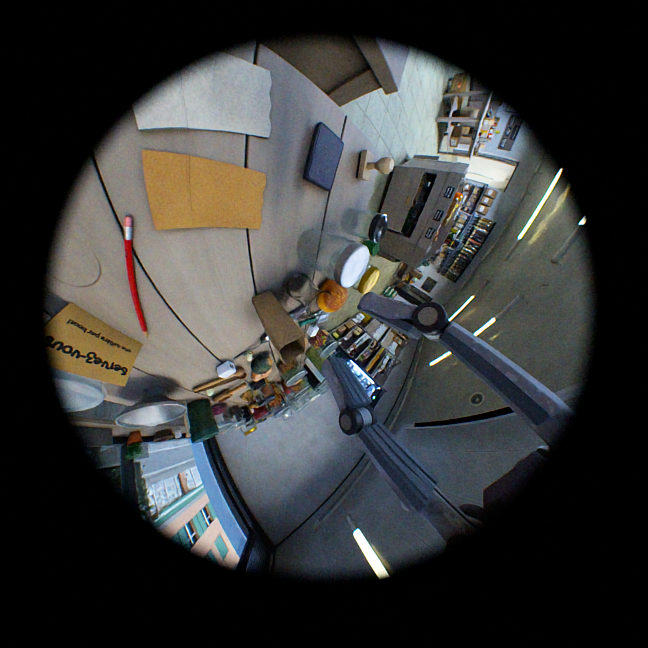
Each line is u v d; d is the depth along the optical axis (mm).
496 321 861
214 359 215
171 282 95
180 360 150
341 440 1490
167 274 87
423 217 971
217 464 759
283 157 91
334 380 58
